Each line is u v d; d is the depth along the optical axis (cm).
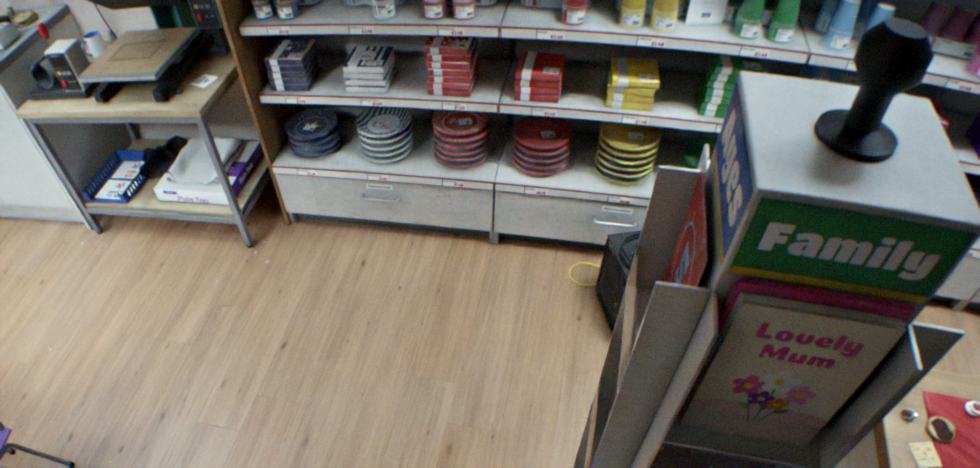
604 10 188.5
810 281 42.2
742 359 48.0
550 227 245.3
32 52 245.2
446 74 210.4
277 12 213.8
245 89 227.8
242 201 270.8
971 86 153.9
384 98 222.5
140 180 286.5
